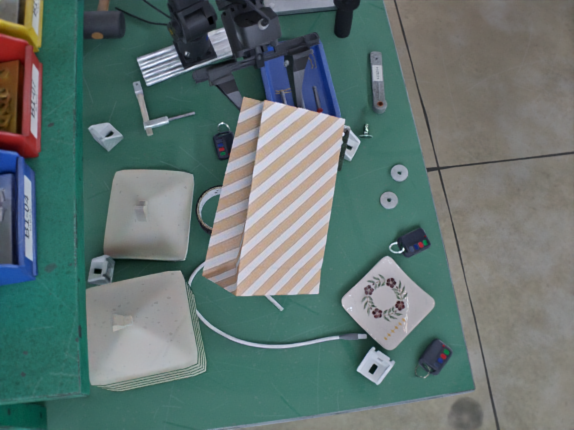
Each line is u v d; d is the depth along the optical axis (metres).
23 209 0.489
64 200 0.528
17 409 0.828
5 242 0.498
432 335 0.993
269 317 1.002
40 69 0.569
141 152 1.105
